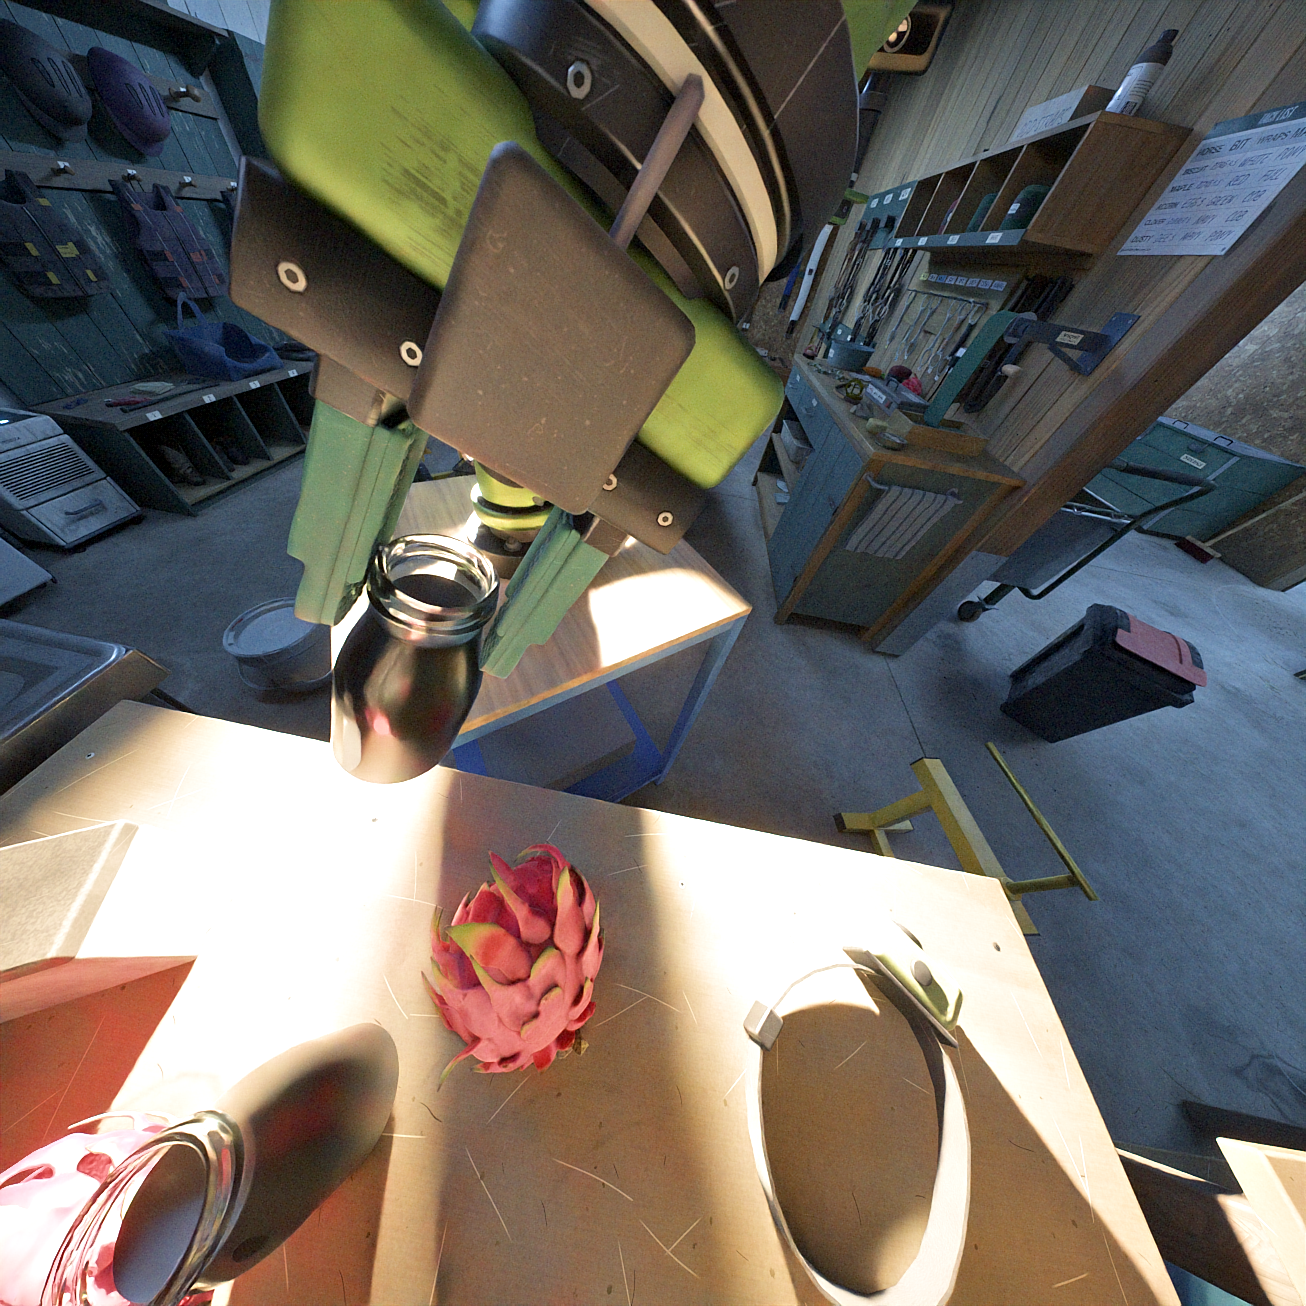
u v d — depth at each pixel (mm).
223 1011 216
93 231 1524
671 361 53
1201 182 816
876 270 2405
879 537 1259
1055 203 964
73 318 1524
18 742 288
